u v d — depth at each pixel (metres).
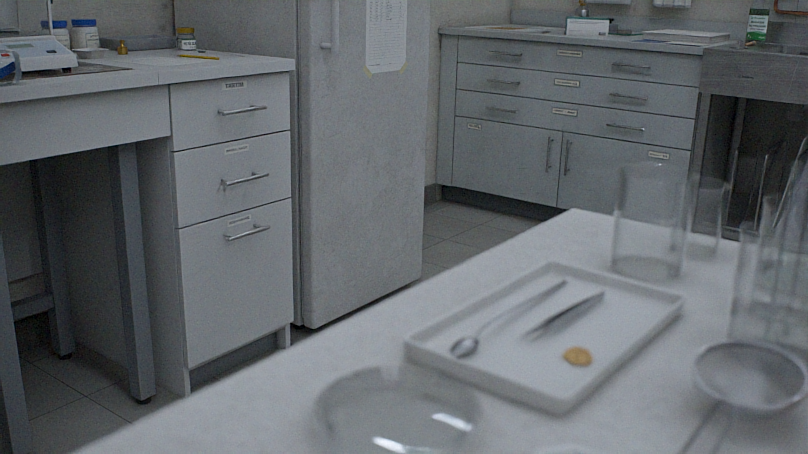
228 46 2.403
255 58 2.130
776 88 2.946
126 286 1.972
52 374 2.223
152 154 1.950
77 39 2.188
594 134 3.475
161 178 1.950
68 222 2.284
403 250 2.789
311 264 2.406
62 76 1.682
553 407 0.475
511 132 3.728
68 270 2.351
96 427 1.969
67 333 2.289
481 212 3.927
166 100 1.853
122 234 1.927
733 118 3.768
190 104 1.907
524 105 3.652
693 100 3.177
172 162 1.910
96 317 2.313
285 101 2.170
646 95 3.291
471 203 4.035
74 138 1.677
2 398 1.741
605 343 0.572
